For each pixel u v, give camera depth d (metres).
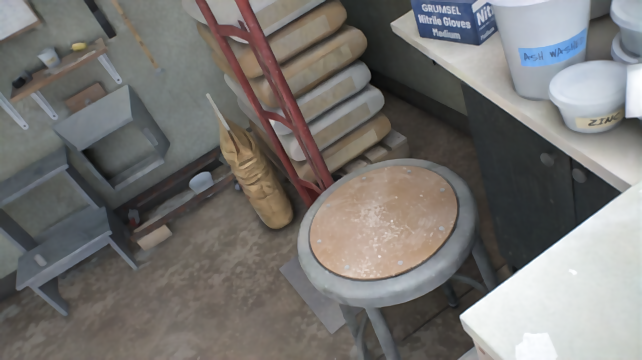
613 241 0.385
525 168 1.039
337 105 1.849
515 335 0.358
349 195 1.030
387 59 2.278
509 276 1.462
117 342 1.847
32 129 2.076
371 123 1.923
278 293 1.740
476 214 0.883
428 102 2.156
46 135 2.110
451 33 0.802
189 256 2.074
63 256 1.946
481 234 1.613
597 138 0.540
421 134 2.124
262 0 1.511
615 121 0.533
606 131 0.543
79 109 2.106
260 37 1.052
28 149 2.102
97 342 1.886
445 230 0.867
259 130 2.226
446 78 1.912
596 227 0.400
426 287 0.823
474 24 0.753
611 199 0.857
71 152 2.184
